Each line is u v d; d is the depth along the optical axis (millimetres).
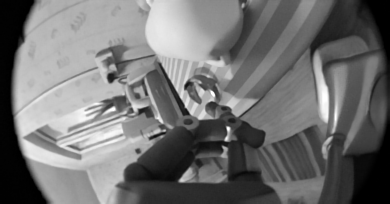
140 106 289
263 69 83
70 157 464
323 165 375
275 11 54
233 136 61
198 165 1828
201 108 191
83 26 161
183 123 63
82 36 181
